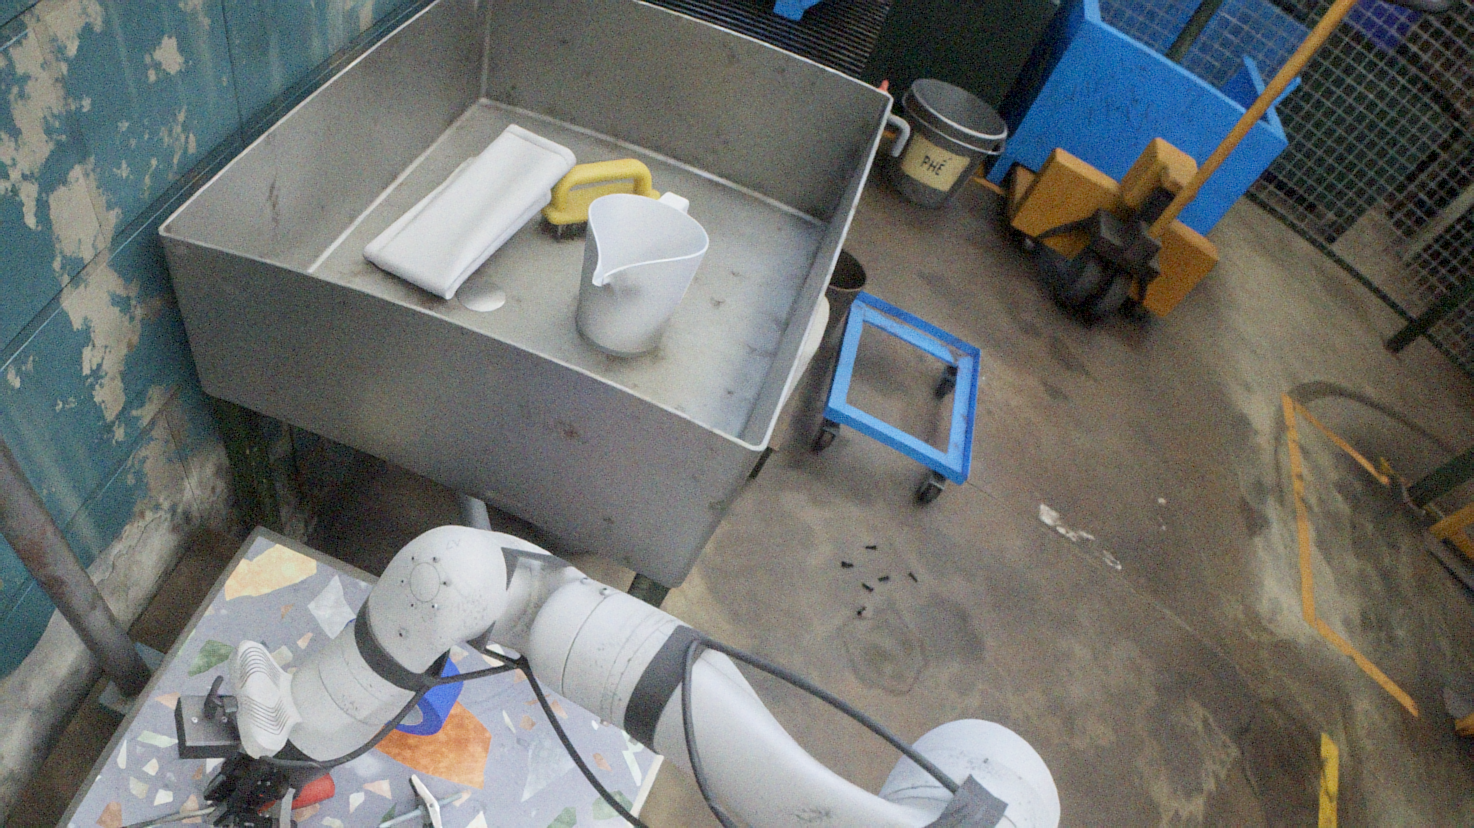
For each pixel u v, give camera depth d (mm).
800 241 828
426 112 810
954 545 1402
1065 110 1470
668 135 836
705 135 812
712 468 537
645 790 720
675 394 751
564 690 439
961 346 1423
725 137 801
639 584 720
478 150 868
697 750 374
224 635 762
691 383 756
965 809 299
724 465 528
